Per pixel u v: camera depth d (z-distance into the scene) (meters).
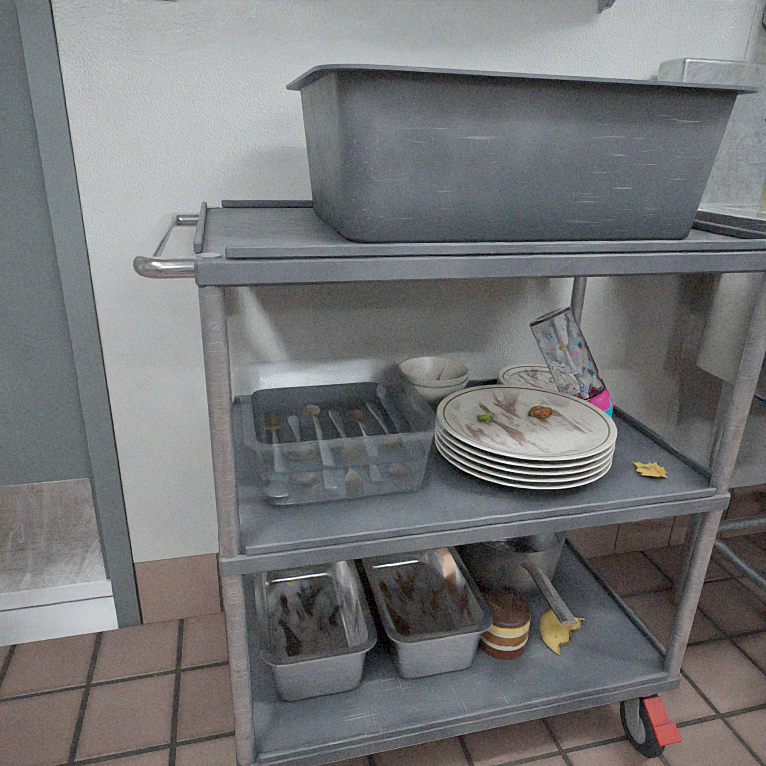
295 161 1.046
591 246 0.684
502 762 1.032
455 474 0.910
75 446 1.232
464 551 1.232
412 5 1.003
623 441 1.026
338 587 1.162
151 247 0.670
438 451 0.975
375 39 1.008
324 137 0.749
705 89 0.708
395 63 1.028
